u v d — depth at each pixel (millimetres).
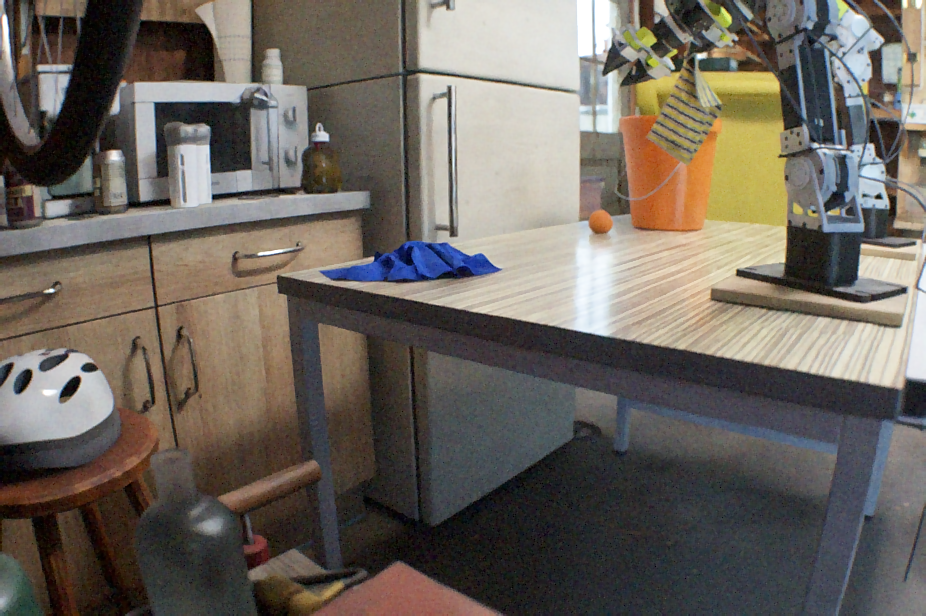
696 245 1272
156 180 1261
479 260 1018
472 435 1683
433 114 1409
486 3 1493
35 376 679
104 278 1048
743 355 563
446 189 1477
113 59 429
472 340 771
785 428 543
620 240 1347
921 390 494
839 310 681
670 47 1051
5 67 706
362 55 1467
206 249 1206
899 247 1140
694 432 2229
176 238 1152
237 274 1270
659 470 1963
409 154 1424
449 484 1634
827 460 1939
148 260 1113
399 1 1363
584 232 1490
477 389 1672
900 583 1284
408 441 1608
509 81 1622
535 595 1388
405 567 424
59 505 643
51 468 696
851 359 538
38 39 1383
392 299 835
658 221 1515
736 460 1995
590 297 810
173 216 1114
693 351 582
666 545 1557
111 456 742
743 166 2212
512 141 1648
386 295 843
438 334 806
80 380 743
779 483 1823
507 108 1613
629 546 1565
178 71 1720
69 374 726
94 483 677
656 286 873
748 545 1523
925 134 1784
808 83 761
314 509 1089
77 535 1041
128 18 410
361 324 902
